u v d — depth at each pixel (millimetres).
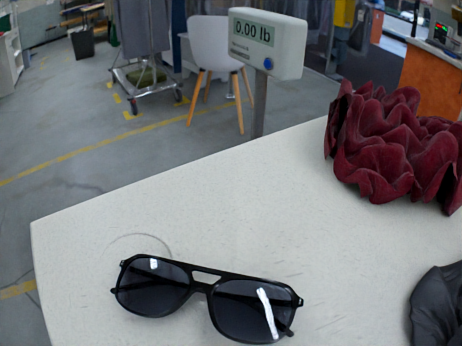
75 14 5682
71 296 181
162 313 163
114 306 181
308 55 3692
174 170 308
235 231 245
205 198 276
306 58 3556
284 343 163
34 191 1474
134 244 229
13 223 1251
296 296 178
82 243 225
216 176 302
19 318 815
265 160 325
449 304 147
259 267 216
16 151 1817
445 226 236
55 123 2145
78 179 1581
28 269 1039
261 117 718
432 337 131
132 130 2018
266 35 534
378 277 200
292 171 310
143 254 206
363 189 266
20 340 727
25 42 5215
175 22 2570
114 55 3718
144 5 1831
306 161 324
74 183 1551
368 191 264
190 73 2928
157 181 294
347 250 226
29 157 1753
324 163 322
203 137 1945
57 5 5194
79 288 188
